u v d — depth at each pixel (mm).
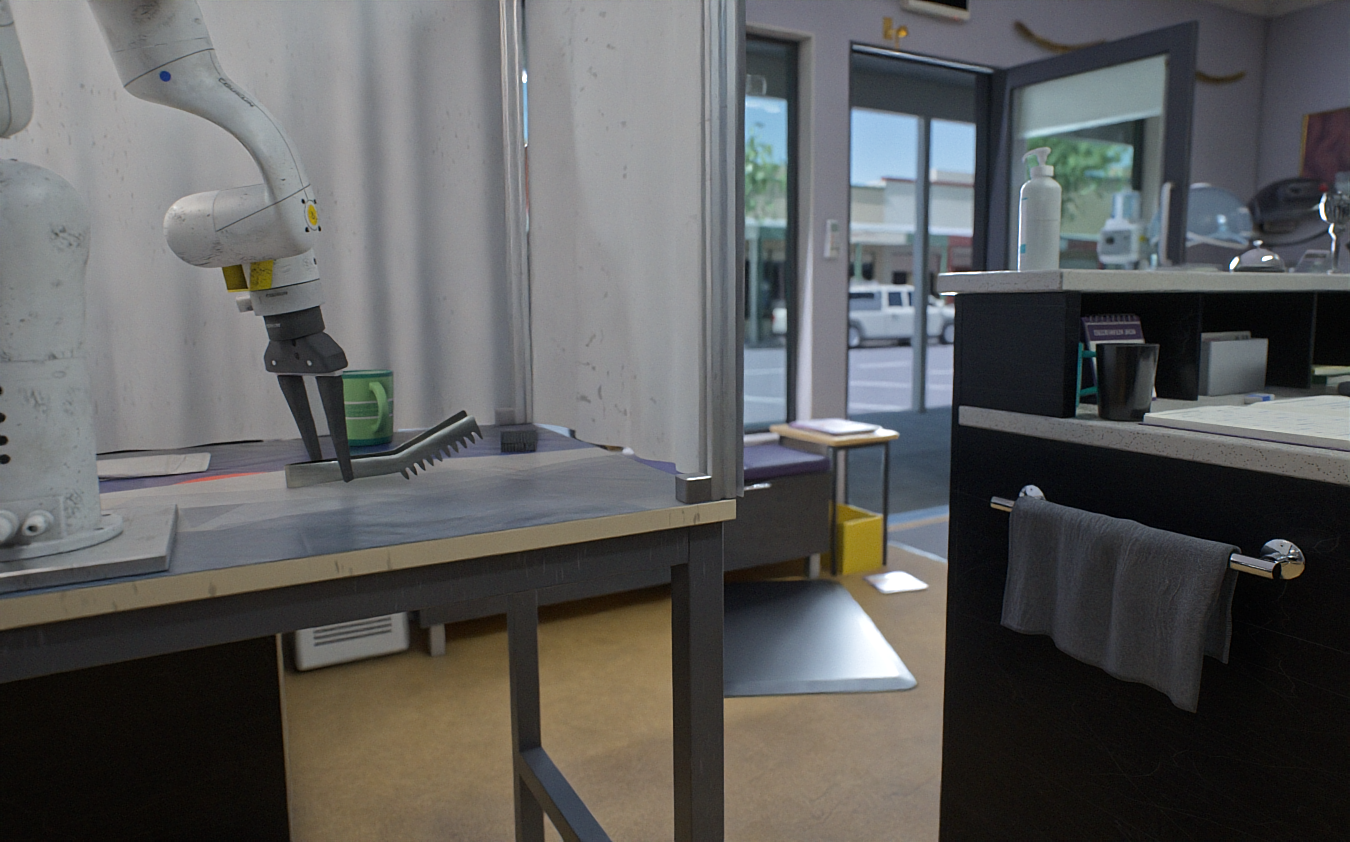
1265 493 930
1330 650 886
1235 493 957
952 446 1323
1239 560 898
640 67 1092
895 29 3555
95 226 1218
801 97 3517
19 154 1172
